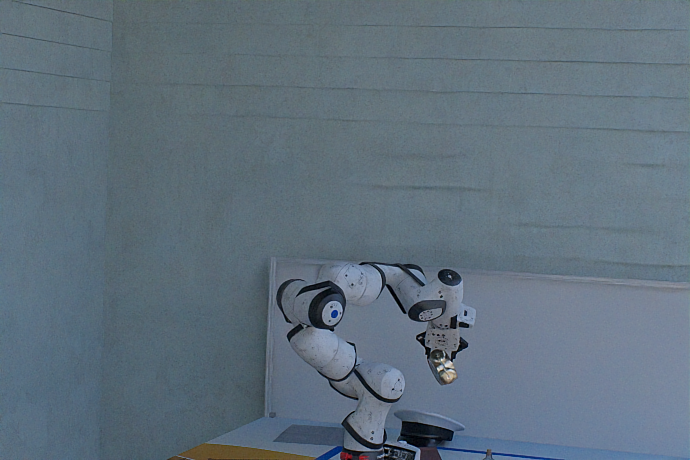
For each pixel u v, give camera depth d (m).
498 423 5.253
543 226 5.254
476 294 5.258
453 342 4.402
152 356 5.738
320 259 5.410
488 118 5.290
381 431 4.191
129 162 5.727
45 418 5.395
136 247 5.735
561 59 5.200
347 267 4.047
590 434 5.156
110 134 5.746
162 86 5.680
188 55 5.642
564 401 5.179
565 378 5.174
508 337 5.230
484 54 5.284
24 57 5.116
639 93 5.123
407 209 5.395
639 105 5.132
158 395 5.733
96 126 5.651
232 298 5.616
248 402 5.621
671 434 5.072
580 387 5.160
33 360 5.287
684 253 5.102
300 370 5.470
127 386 5.775
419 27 5.363
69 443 5.580
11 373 5.165
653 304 5.073
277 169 5.543
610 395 5.129
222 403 5.652
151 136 5.693
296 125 5.519
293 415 5.486
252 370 5.611
